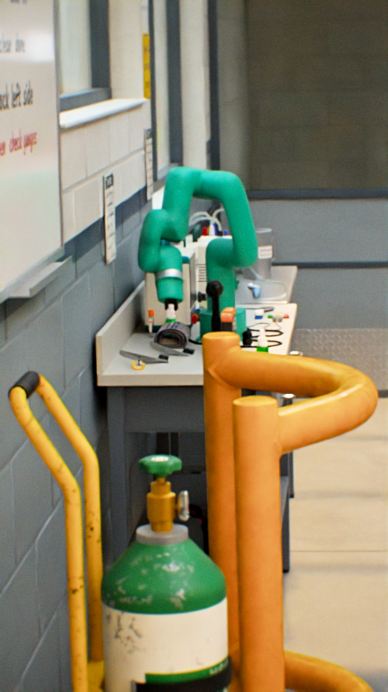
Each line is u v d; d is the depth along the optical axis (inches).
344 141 461.82
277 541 125.81
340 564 233.80
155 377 182.30
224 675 113.30
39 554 151.64
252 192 335.99
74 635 110.87
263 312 221.22
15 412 109.10
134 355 188.68
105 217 192.41
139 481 221.56
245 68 444.31
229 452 152.60
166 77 320.10
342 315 338.96
